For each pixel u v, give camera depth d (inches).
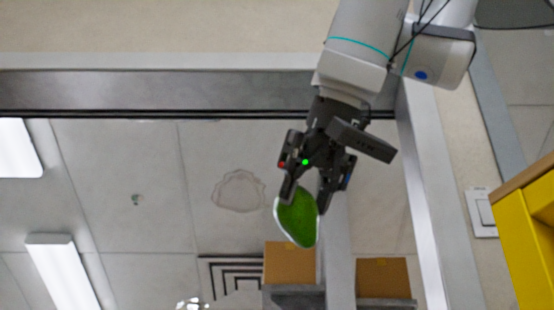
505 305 43.78
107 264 154.53
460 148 54.18
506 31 103.25
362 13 35.09
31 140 121.17
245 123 119.12
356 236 145.12
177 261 153.27
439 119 55.89
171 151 124.94
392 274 119.55
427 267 49.38
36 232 145.25
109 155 125.96
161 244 148.20
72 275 152.63
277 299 116.90
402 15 36.02
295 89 62.75
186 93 63.27
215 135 121.54
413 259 151.68
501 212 23.98
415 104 57.26
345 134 32.87
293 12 68.37
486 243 47.37
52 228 144.07
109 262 153.88
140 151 125.02
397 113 62.54
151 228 143.64
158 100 64.00
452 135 55.27
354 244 147.43
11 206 138.30
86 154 125.81
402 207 137.17
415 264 153.24
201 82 62.20
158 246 148.81
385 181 130.92
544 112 116.30
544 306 20.74
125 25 66.88
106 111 65.41
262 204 136.88
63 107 64.83
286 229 36.17
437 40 38.10
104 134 121.64
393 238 145.55
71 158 126.72
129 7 69.20
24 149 120.39
